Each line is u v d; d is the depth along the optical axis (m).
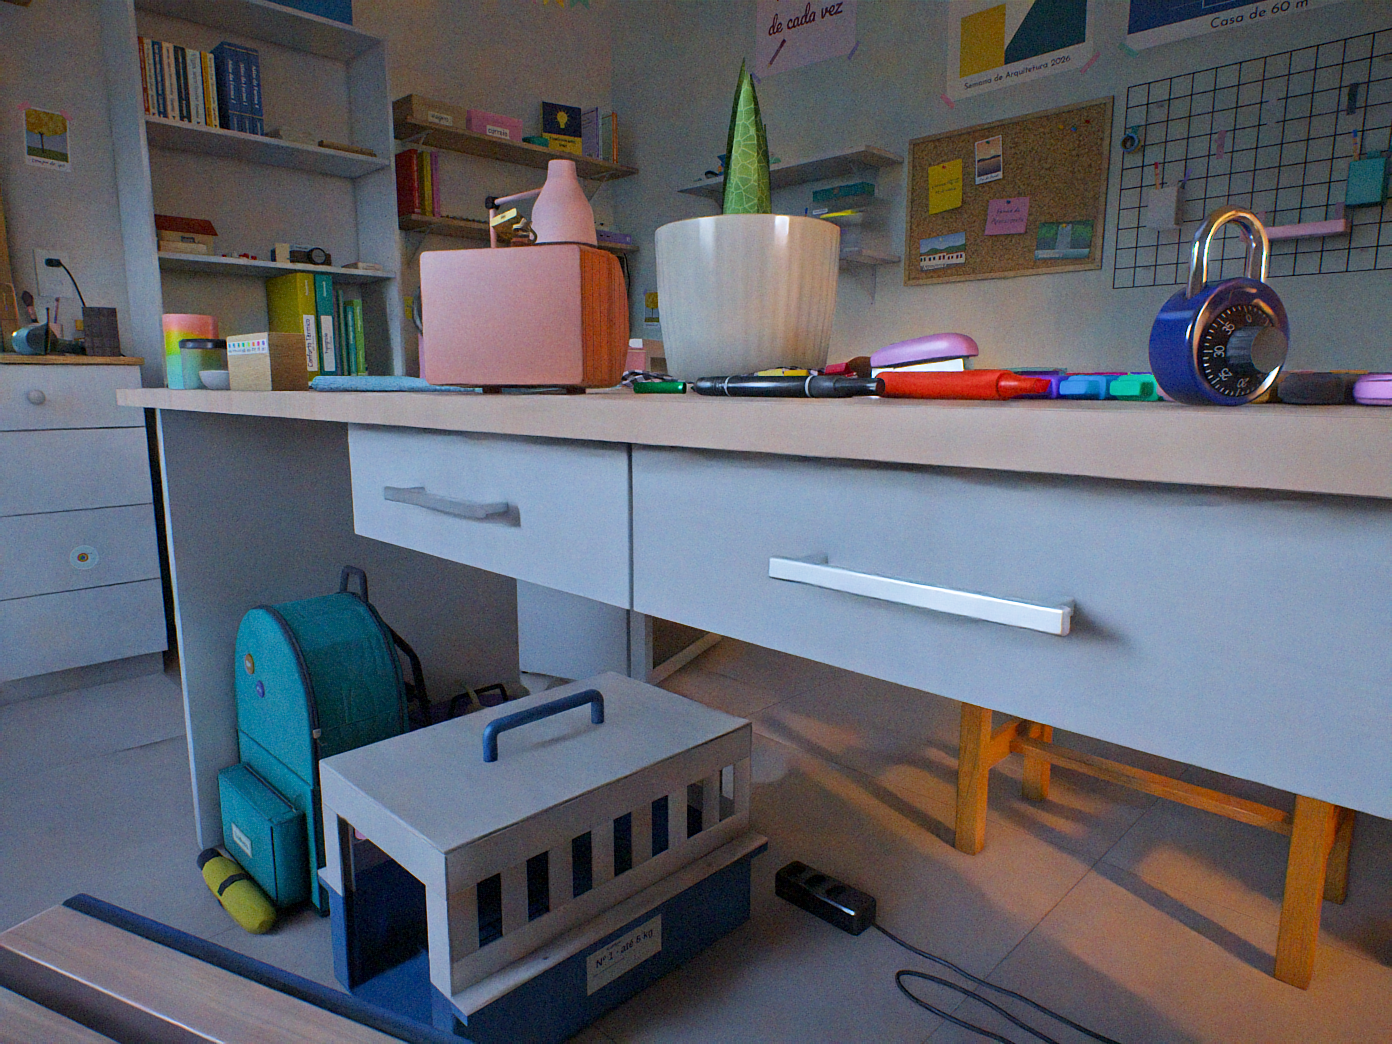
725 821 1.169
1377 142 1.910
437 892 0.879
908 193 2.701
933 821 1.513
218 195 2.600
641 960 1.081
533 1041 0.970
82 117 2.363
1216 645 0.333
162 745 1.836
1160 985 1.102
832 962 1.147
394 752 1.089
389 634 1.309
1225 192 2.121
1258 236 0.326
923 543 0.418
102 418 2.098
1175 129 2.181
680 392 0.666
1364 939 1.192
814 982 1.109
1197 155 2.154
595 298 0.652
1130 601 0.354
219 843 1.426
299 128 2.741
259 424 1.398
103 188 2.414
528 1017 0.961
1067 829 1.485
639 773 1.043
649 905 1.038
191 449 1.332
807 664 2.351
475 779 1.015
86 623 2.121
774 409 0.417
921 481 0.415
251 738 1.379
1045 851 1.416
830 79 2.865
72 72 2.337
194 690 1.373
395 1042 0.412
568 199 1.420
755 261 0.883
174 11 2.431
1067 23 2.331
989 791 1.623
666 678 2.243
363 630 1.292
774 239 0.880
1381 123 1.902
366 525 0.848
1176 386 0.332
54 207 2.342
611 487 0.578
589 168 3.398
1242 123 2.080
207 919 1.241
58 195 2.345
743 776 1.186
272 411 0.871
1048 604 0.349
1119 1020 1.042
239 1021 0.426
